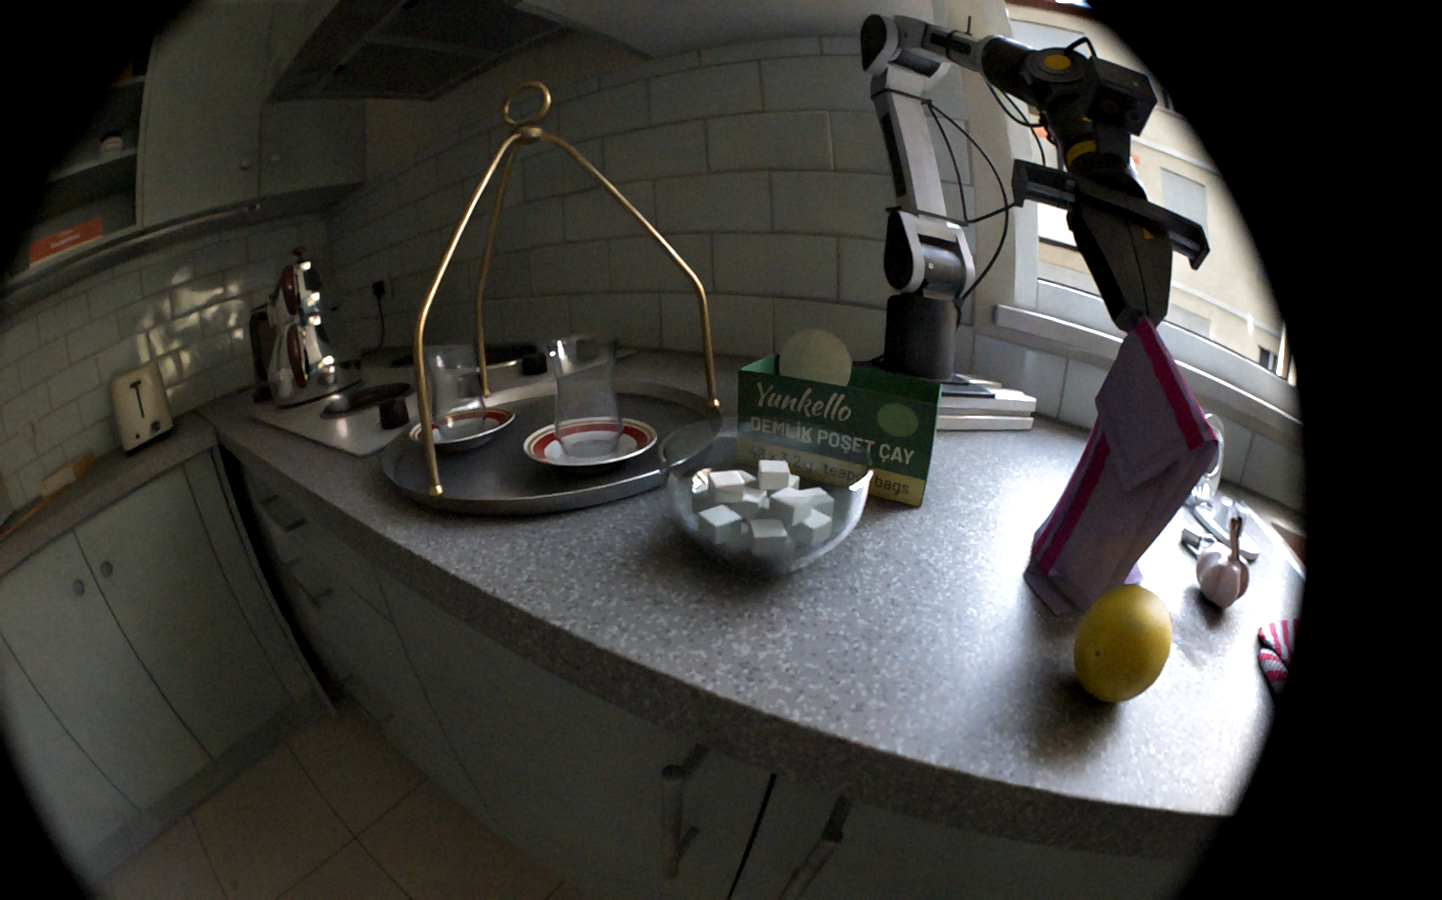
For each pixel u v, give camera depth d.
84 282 0.591
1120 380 0.150
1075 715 0.137
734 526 0.254
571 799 0.444
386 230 1.124
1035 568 0.226
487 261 0.459
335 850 0.809
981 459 0.383
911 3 0.273
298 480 0.422
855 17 0.350
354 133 0.983
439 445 0.416
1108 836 0.095
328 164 0.966
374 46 0.479
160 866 0.558
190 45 0.394
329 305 0.690
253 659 0.940
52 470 0.635
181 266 0.884
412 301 1.174
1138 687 0.109
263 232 1.095
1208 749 0.081
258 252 1.108
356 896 0.711
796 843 0.272
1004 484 0.336
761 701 0.183
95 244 0.470
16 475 0.507
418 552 0.295
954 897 0.208
